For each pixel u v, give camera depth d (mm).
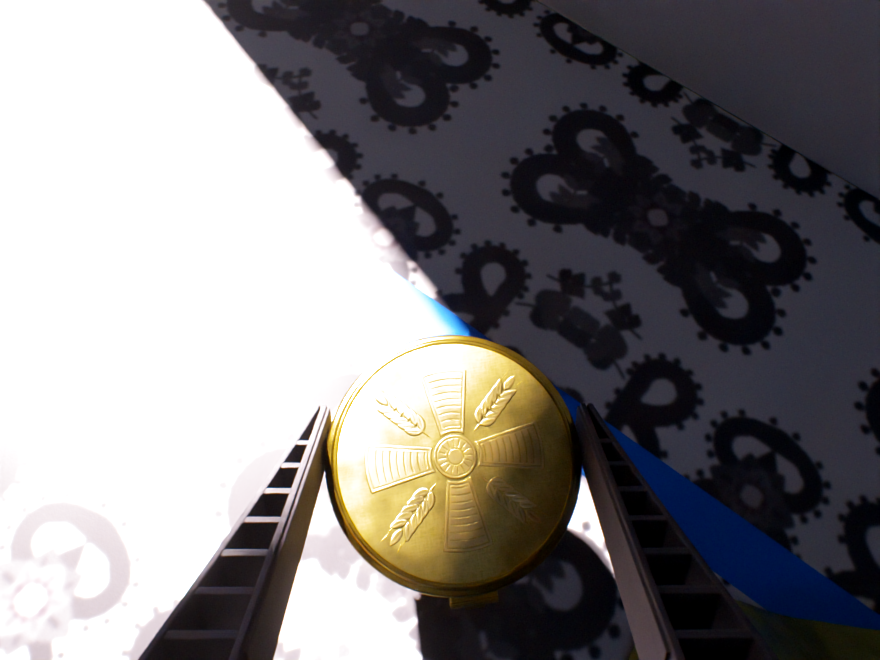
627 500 156
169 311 272
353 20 358
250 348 268
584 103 347
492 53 357
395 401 185
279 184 305
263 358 267
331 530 240
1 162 296
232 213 296
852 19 282
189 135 312
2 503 233
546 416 187
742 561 250
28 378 254
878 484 269
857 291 311
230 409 256
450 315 284
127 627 220
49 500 235
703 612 128
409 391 187
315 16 356
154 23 342
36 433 245
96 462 243
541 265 300
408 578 170
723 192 330
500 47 360
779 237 321
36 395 251
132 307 271
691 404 277
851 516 262
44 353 259
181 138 311
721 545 251
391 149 321
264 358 267
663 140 341
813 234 324
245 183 303
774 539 255
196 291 277
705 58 339
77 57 327
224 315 274
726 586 245
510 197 315
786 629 230
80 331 264
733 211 325
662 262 307
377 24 358
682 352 287
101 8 343
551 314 289
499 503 178
